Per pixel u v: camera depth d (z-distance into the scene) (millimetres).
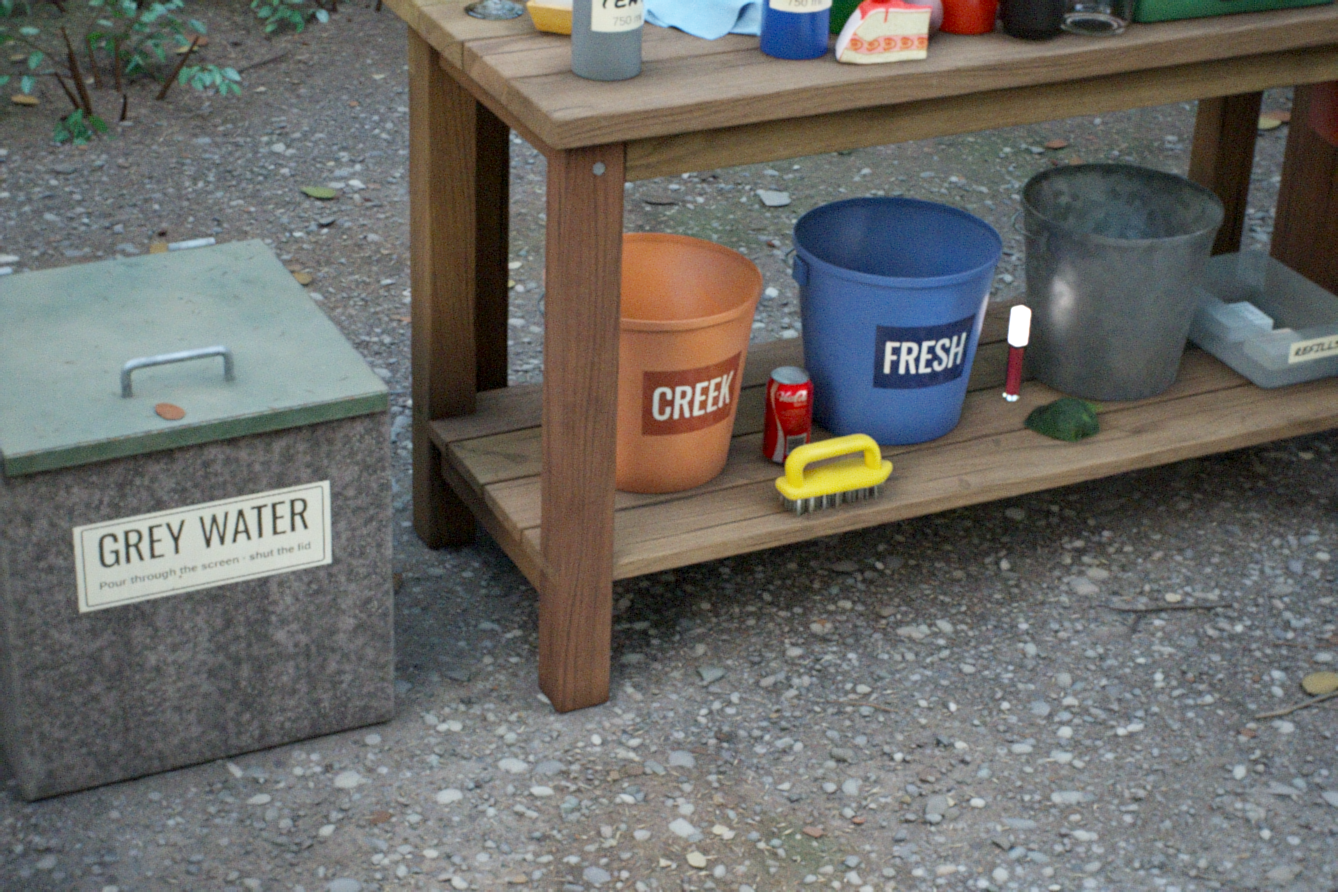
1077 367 3654
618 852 3032
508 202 3550
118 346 3097
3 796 3085
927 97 3087
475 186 3412
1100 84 3229
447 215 3412
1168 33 3223
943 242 3614
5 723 3100
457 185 3399
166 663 3067
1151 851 3078
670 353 3260
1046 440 3557
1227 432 3600
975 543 3717
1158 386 3684
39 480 2891
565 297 3020
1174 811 3152
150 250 4502
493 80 3029
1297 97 4077
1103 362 3635
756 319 4353
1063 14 3167
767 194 4827
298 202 4732
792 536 3326
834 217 3600
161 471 2954
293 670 3151
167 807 3083
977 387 3695
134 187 4755
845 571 3626
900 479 3442
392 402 4032
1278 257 4188
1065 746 3269
